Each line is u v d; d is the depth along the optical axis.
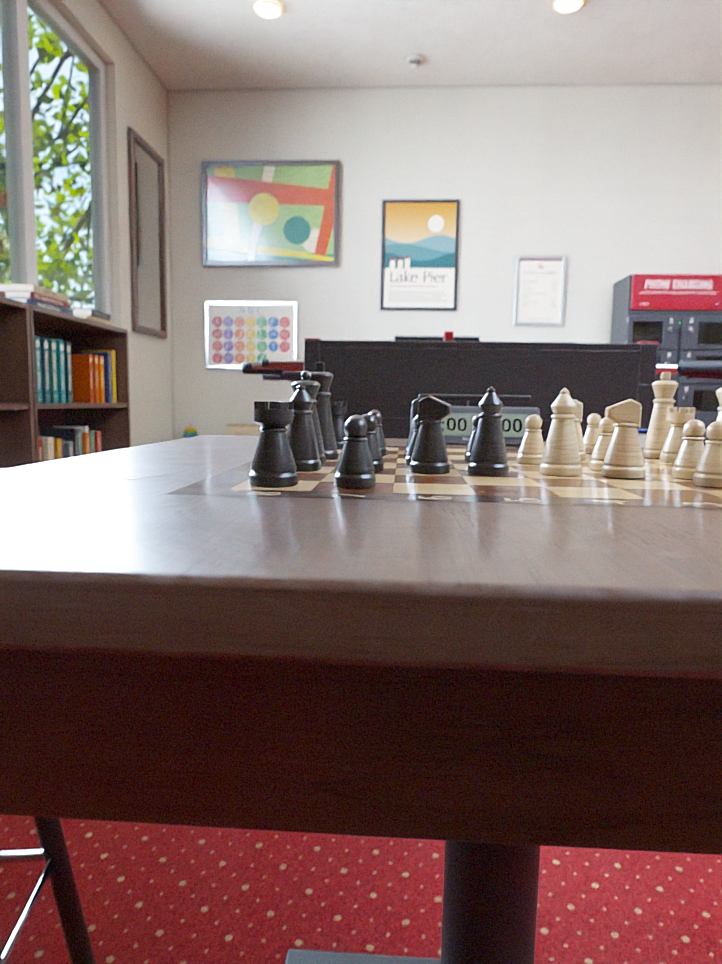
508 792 0.263
